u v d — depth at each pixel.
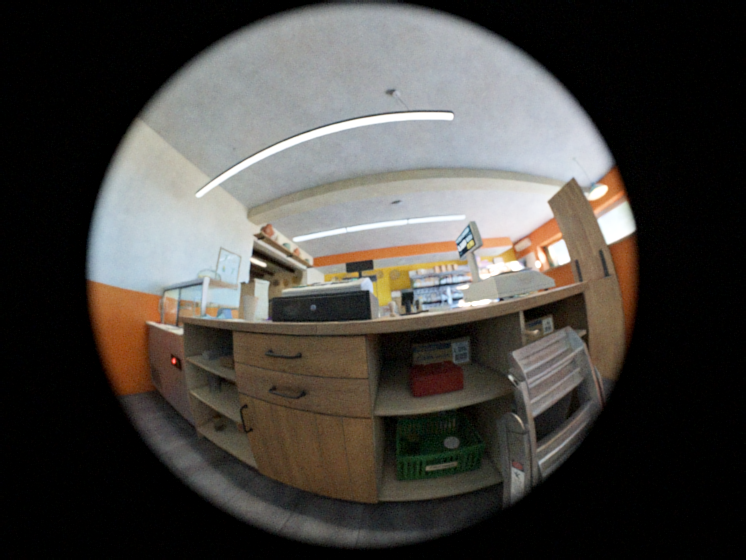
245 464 0.410
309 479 0.330
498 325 0.516
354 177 2.309
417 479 0.355
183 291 1.342
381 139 1.659
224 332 0.986
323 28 0.387
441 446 0.529
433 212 3.320
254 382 0.477
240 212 2.422
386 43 0.551
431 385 0.476
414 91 1.018
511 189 2.038
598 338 0.455
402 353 1.017
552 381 0.257
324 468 0.346
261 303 1.128
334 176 2.250
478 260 4.983
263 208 2.550
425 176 2.100
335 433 0.387
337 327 0.469
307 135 1.003
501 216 3.294
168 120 0.585
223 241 2.063
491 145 1.506
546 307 0.556
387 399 0.489
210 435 0.463
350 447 0.365
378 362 0.724
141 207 0.737
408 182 2.173
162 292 1.051
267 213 2.564
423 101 1.119
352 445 0.366
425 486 0.307
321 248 4.868
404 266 5.939
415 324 0.432
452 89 0.915
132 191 0.581
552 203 0.927
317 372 0.454
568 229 0.795
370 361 0.486
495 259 4.862
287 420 0.420
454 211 3.251
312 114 1.247
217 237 1.941
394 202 2.984
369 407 0.399
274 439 0.401
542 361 0.305
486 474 0.262
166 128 0.649
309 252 5.078
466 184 2.118
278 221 3.226
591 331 0.541
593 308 0.551
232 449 0.431
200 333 0.774
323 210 3.080
